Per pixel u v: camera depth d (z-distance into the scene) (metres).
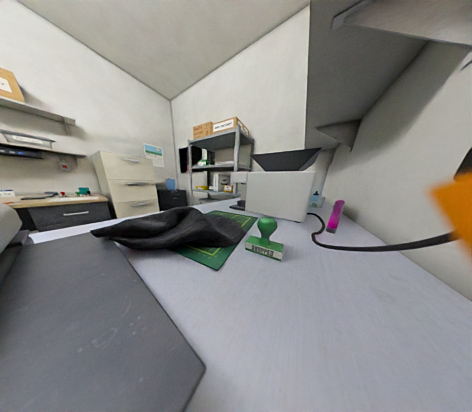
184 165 2.252
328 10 0.203
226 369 0.063
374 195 0.303
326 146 0.873
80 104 1.311
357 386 0.060
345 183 0.532
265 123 1.263
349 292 0.113
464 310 0.102
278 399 0.055
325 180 1.050
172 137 2.232
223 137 1.235
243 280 0.121
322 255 0.173
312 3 0.196
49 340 0.053
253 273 0.131
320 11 0.205
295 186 0.299
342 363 0.067
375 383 0.061
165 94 1.934
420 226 0.176
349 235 0.252
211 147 1.616
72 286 0.080
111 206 1.378
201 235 0.168
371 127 0.402
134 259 0.144
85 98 1.331
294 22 0.971
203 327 0.080
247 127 1.386
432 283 0.130
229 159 1.627
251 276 0.127
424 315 0.096
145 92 1.769
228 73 1.381
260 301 0.100
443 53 0.201
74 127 1.306
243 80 1.300
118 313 0.065
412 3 0.172
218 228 0.230
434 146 0.182
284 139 1.191
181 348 0.053
